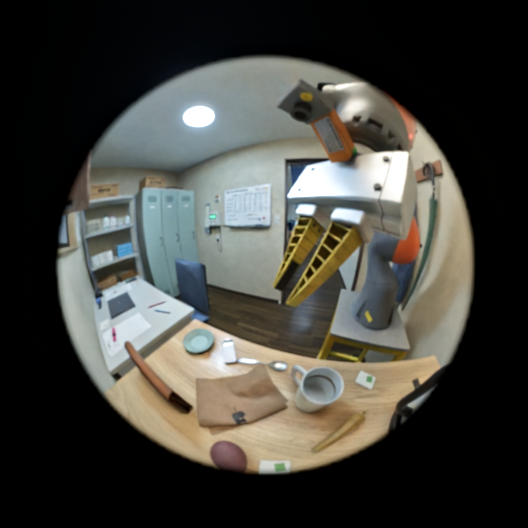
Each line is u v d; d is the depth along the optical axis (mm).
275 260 1801
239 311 1795
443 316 206
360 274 1431
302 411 163
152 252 1468
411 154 321
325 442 76
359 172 73
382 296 406
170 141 920
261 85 389
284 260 132
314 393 198
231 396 195
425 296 373
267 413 156
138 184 1294
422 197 367
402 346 282
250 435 113
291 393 209
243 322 1585
